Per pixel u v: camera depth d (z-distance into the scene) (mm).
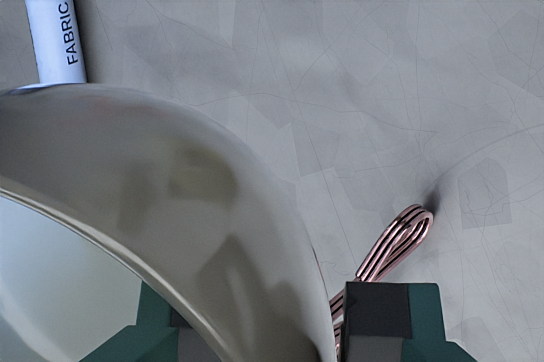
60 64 599
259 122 569
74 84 275
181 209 239
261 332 235
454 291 542
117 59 602
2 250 317
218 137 274
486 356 544
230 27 561
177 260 229
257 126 570
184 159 253
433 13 507
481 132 512
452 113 516
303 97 552
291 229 269
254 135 573
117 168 239
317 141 556
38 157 234
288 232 265
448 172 526
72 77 602
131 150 246
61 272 314
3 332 324
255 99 566
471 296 539
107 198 231
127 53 597
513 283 526
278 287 247
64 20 595
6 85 646
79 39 604
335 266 572
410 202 540
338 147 551
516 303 528
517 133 504
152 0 580
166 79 590
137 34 590
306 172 564
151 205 235
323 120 551
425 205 537
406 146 533
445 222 534
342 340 255
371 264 521
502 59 497
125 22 592
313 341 252
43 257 314
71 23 598
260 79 562
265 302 241
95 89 272
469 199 525
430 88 518
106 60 605
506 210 517
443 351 235
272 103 562
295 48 547
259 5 550
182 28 576
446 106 517
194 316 225
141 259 224
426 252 544
